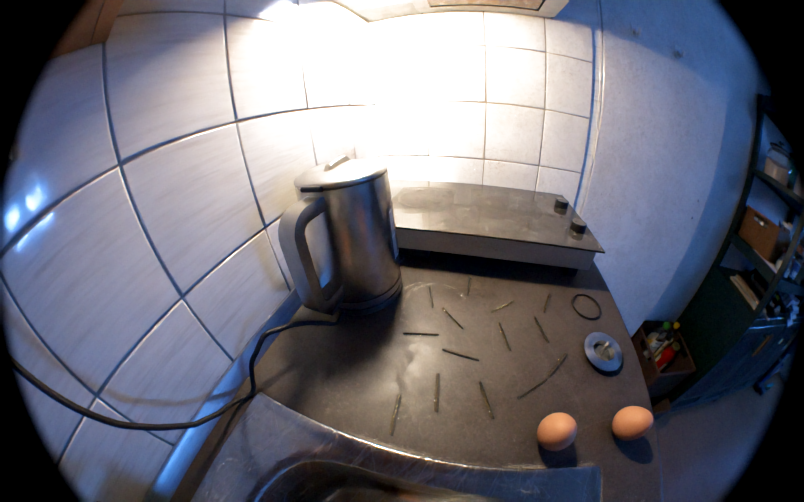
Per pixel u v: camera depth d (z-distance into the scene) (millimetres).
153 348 141
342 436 203
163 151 138
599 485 109
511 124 500
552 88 410
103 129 69
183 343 179
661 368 610
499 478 153
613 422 154
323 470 203
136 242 127
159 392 137
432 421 219
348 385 262
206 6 102
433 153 607
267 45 211
